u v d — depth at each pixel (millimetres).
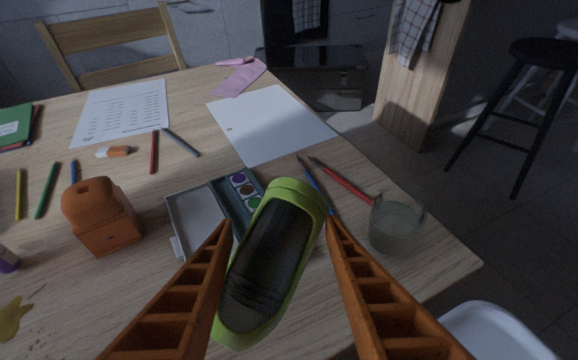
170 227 445
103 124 682
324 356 306
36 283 385
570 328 988
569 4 1732
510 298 1072
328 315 337
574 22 1396
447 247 397
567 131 1819
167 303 91
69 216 355
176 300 91
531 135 1806
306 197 127
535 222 1318
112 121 691
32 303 364
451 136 1836
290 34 2379
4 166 580
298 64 1932
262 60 2015
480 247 1236
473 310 319
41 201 491
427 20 1349
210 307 93
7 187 532
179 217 446
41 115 732
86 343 326
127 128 664
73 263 405
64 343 328
